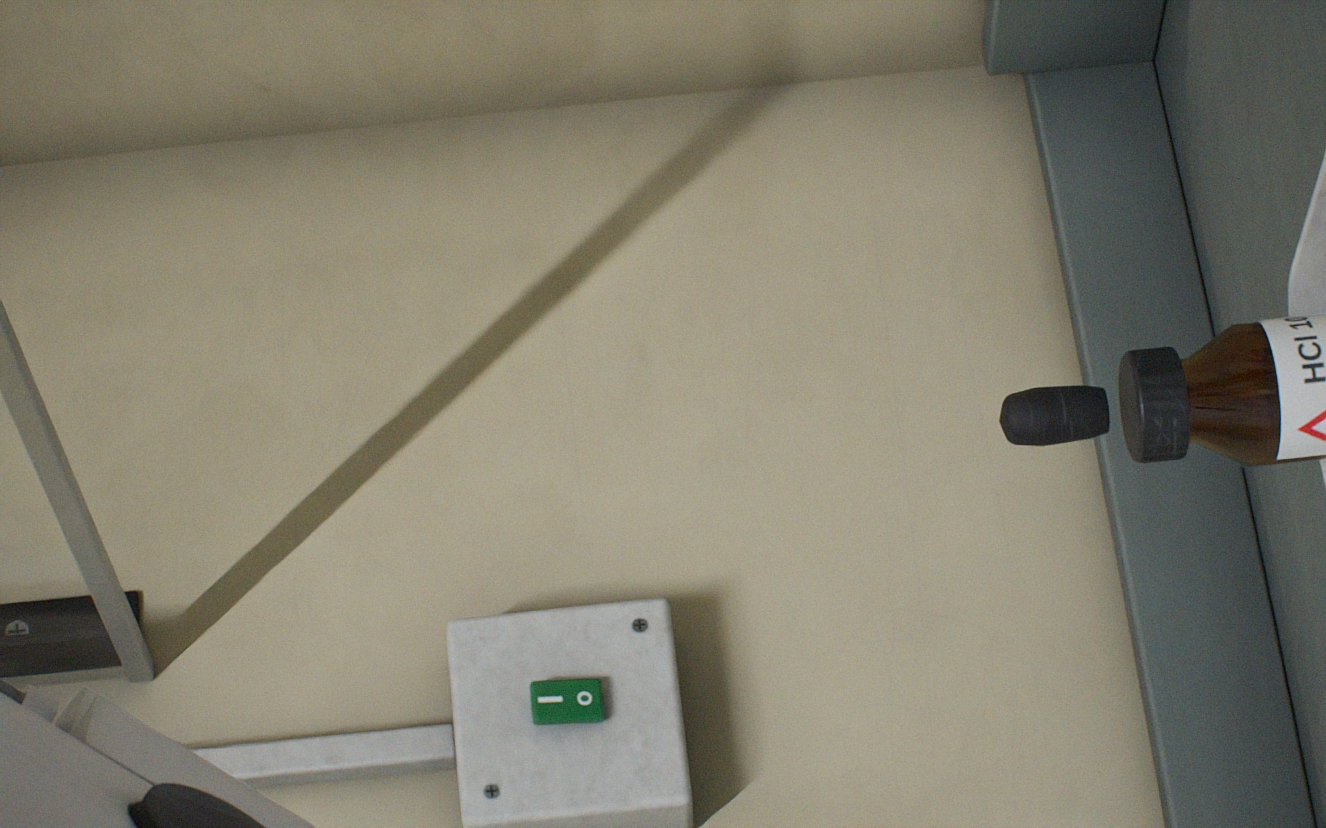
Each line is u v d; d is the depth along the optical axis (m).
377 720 0.977
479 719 0.944
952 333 1.037
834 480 1.013
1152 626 0.968
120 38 1.018
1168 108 1.054
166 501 1.015
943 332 1.037
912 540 1.002
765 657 0.984
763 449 1.019
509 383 1.032
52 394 1.035
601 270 1.052
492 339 1.040
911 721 0.973
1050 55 1.056
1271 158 0.910
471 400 1.030
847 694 0.978
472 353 1.038
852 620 0.990
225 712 0.980
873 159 1.070
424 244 1.058
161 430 1.027
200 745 0.975
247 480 1.018
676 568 1.000
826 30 1.058
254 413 1.030
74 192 1.072
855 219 1.059
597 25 1.041
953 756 0.967
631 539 1.005
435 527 1.008
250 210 1.066
